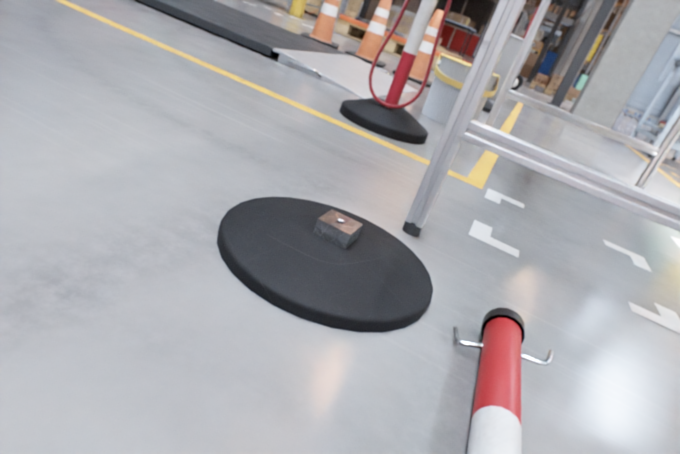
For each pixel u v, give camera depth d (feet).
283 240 1.982
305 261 1.899
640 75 17.289
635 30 16.978
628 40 17.129
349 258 2.002
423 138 4.993
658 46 16.878
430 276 2.254
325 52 8.368
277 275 1.794
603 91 17.830
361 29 17.152
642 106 18.896
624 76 17.468
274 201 2.360
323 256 1.953
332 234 2.049
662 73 16.113
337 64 7.727
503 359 1.651
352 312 1.760
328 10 10.889
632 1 16.938
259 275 1.771
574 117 6.555
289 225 2.098
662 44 18.132
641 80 18.672
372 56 10.835
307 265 1.882
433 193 2.638
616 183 2.313
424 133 5.024
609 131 6.457
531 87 34.129
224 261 1.884
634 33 17.012
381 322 1.795
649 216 2.304
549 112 6.644
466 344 1.845
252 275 1.770
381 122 4.753
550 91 33.768
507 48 12.814
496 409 1.413
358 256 2.040
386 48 15.804
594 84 17.870
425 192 2.676
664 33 16.715
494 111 6.909
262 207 2.242
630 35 17.068
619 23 17.512
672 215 2.290
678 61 15.596
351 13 21.550
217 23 7.000
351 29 16.331
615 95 17.730
